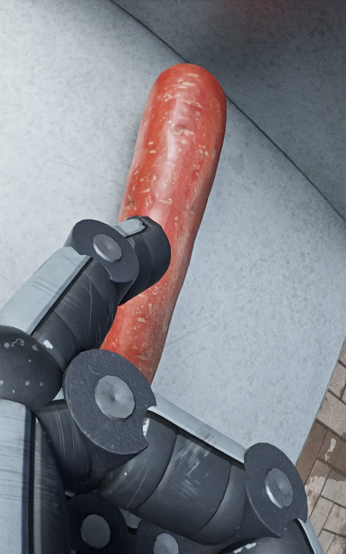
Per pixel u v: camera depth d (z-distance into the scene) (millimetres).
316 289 219
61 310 57
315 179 217
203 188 150
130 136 179
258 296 202
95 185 172
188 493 53
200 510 54
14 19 159
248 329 199
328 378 220
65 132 167
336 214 229
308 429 213
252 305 201
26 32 161
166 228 143
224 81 192
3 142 156
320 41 139
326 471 1310
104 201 173
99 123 174
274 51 157
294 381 209
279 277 208
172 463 54
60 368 53
